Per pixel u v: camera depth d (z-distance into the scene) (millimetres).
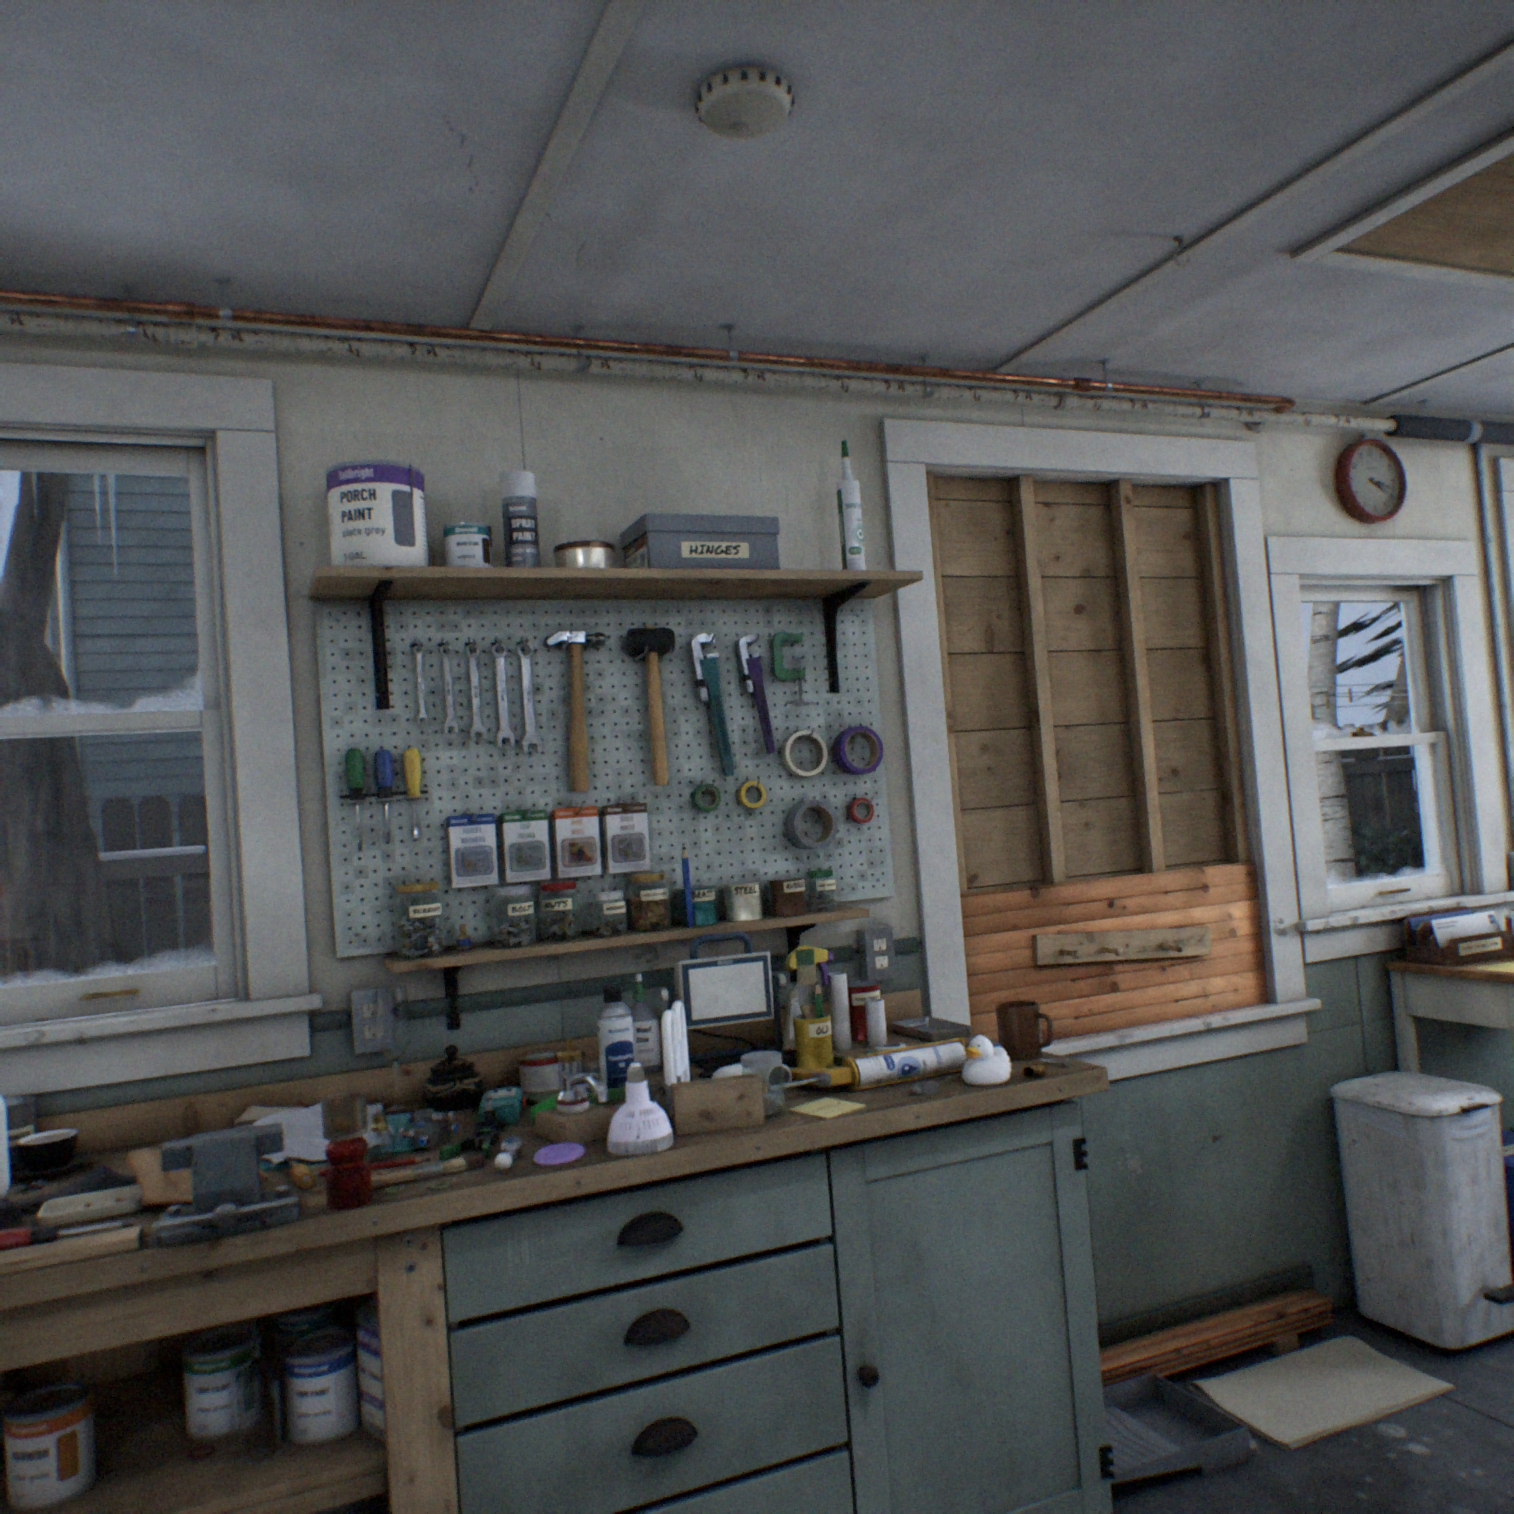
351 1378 1807
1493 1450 2440
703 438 2600
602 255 2129
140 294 2145
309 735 2254
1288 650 3185
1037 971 2843
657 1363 1822
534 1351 1753
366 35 1498
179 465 2269
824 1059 2245
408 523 2151
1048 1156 2120
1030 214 2097
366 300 2237
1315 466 3293
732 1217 1882
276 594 2229
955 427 2826
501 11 1473
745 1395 1872
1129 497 3064
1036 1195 2105
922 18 1546
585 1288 1787
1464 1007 3069
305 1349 1811
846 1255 1953
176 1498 1652
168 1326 1575
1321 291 2535
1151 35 1617
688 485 2580
